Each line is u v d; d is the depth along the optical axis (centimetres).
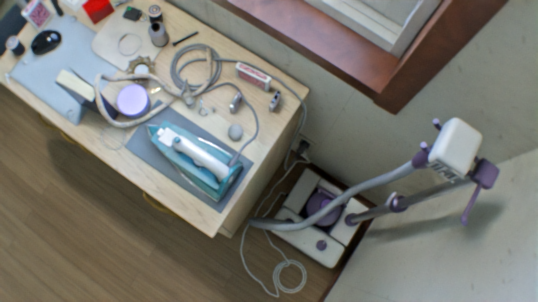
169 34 119.0
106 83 115.8
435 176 118.0
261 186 164.0
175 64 116.5
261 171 126.7
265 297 182.4
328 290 176.8
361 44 97.8
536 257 56.6
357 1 96.7
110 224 187.2
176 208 109.6
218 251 185.9
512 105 69.7
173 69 116.3
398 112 99.4
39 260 183.1
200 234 187.2
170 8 120.6
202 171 103.8
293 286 183.5
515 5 51.2
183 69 117.0
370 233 171.5
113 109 109.5
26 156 192.3
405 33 87.4
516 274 59.2
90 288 181.4
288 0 99.7
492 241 72.8
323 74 106.2
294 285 183.6
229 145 113.1
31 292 180.1
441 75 76.2
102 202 189.0
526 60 58.4
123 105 109.7
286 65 114.7
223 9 106.9
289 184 192.1
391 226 147.5
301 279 184.2
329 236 172.1
